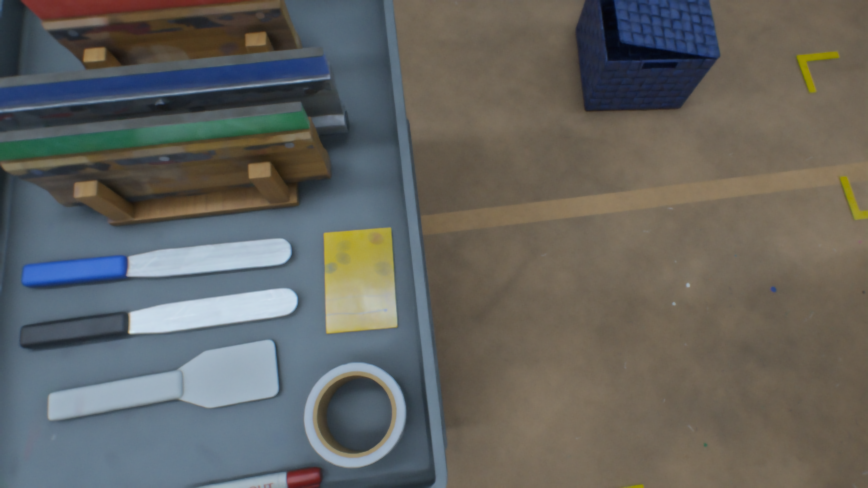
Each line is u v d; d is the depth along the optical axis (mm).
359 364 558
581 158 1586
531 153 1588
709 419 1384
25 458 571
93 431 580
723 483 1341
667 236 1522
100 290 623
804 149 1606
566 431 1370
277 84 558
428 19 1715
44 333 591
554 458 1352
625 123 1621
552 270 1489
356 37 726
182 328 603
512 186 1558
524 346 1429
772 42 1711
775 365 1425
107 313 616
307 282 630
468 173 1567
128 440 578
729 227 1533
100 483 566
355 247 640
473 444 1358
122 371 598
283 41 659
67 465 570
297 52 533
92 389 579
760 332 1450
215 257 626
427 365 566
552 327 1444
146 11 592
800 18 1738
